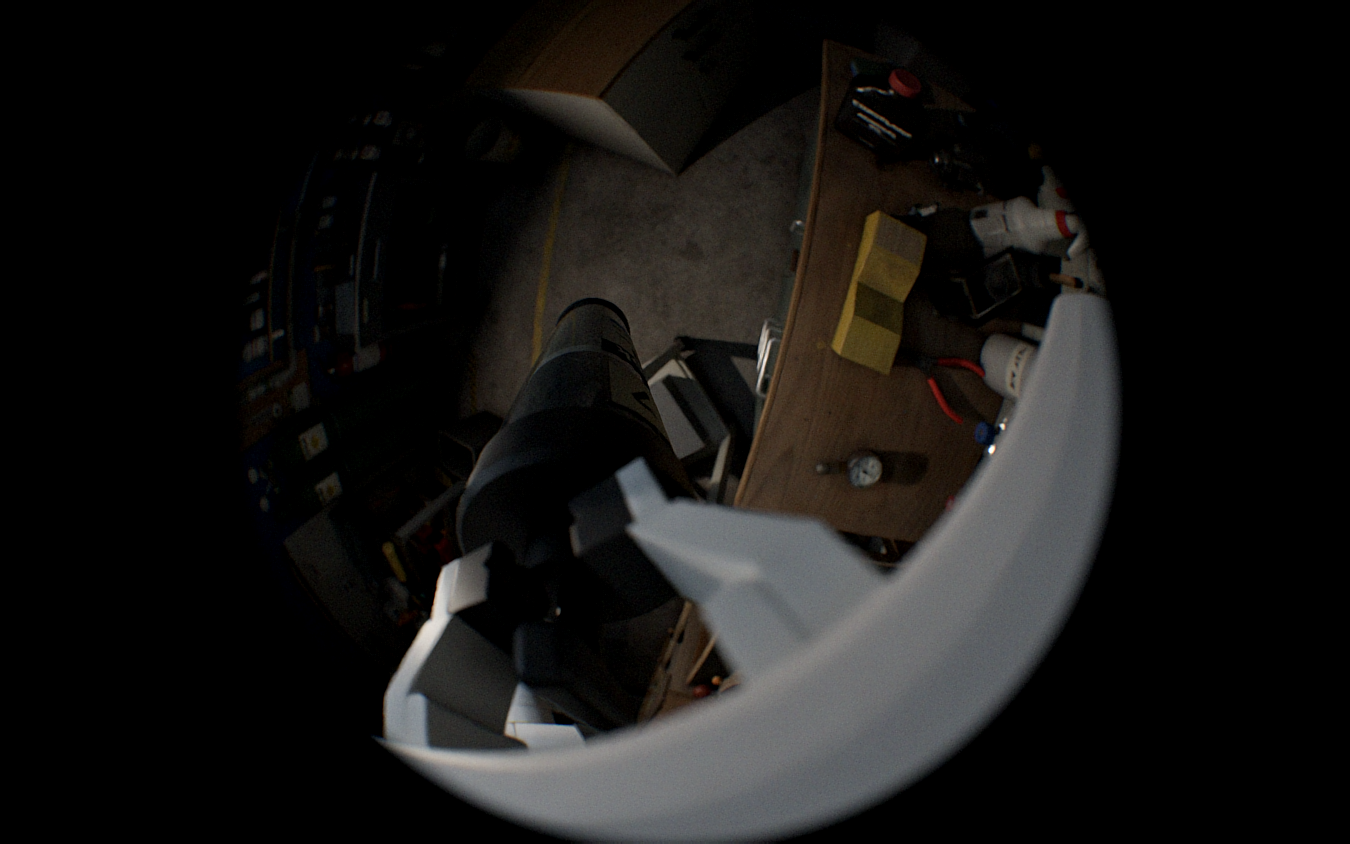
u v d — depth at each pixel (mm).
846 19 599
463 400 1907
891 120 252
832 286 484
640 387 120
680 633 1514
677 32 453
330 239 733
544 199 1386
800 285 496
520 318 1625
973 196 339
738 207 1240
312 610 734
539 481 64
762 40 843
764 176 1165
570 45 458
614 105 592
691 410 1330
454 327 1746
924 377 488
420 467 1975
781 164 1127
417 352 1768
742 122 1084
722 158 1172
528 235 1466
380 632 1362
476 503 63
